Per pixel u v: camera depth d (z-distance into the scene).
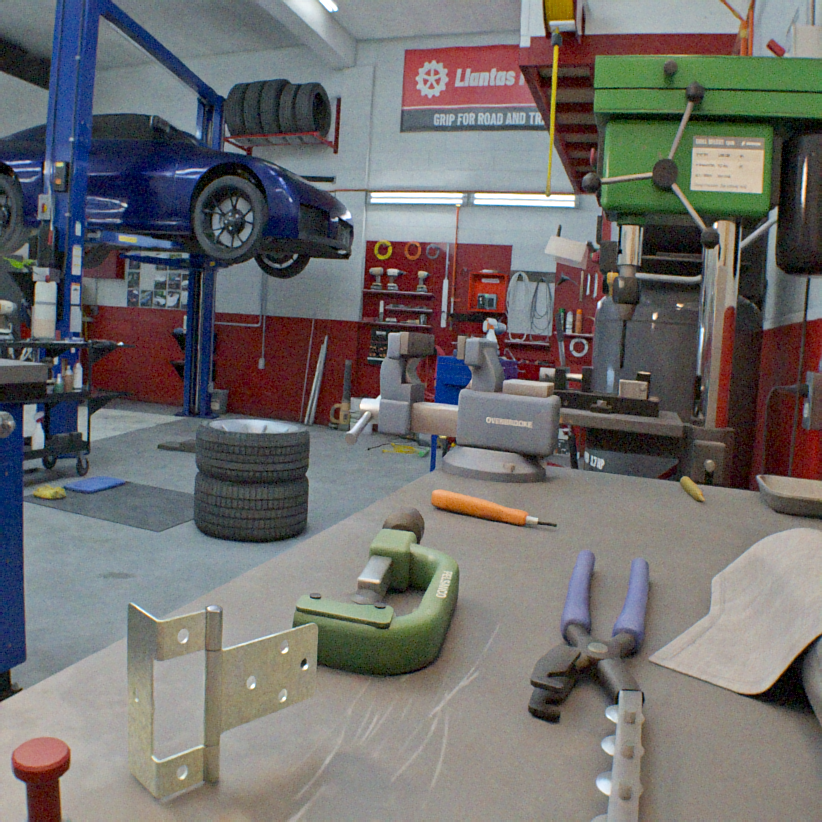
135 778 0.265
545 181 7.827
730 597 0.490
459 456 0.967
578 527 0.722
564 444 7.795
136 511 4.238
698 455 1.287
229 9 7.730
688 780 0.292
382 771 0.289
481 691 0.365
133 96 9.612
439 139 8.199
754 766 0.303
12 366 1.904
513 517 0.710
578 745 0.318
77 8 5.411
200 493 3.919
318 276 8.795
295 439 3.950
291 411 9.015
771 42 1.663
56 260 5.471
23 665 2.244
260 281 9.069
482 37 7.967
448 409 0.995
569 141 5.134
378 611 0.382
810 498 0.821
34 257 5.420
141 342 9.748
